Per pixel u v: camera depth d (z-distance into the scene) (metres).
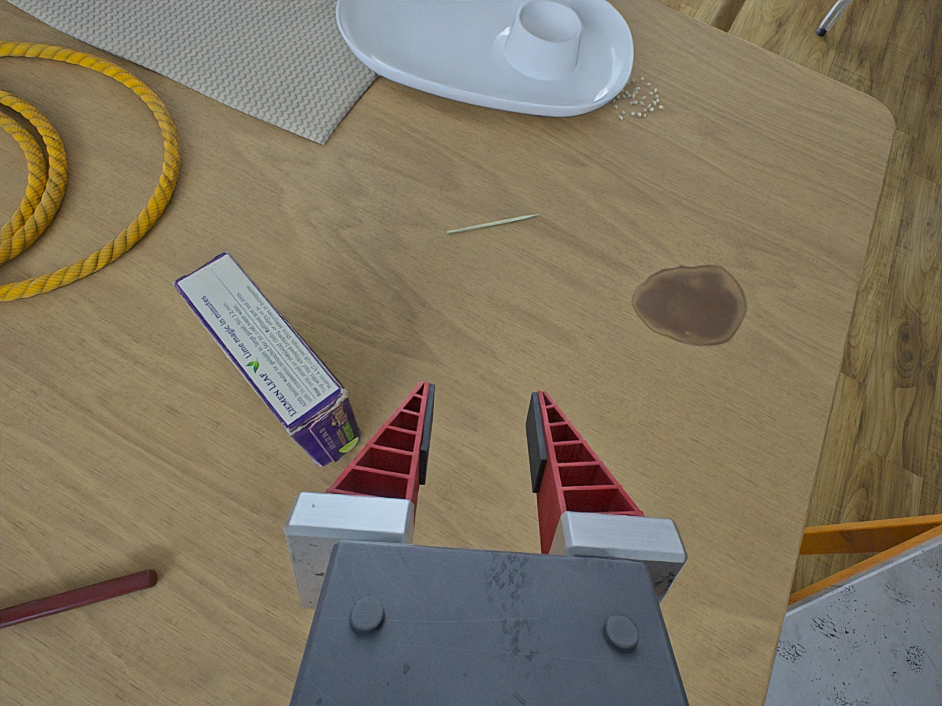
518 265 0.312
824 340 0.314
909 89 1.561
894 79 1.573
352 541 0.102
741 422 0.286
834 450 1.054
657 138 0.369
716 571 0.253
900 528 0.533
